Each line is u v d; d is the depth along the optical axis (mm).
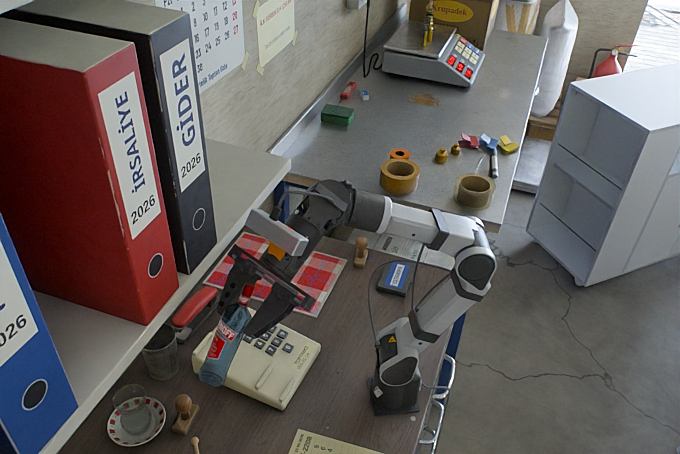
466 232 890
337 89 2000
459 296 962
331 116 1819
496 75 2170
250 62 1378
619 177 2396
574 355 2225
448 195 1549
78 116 512
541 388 2100
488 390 2084
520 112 1942
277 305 812
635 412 2036
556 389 2099
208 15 1158
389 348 1072
